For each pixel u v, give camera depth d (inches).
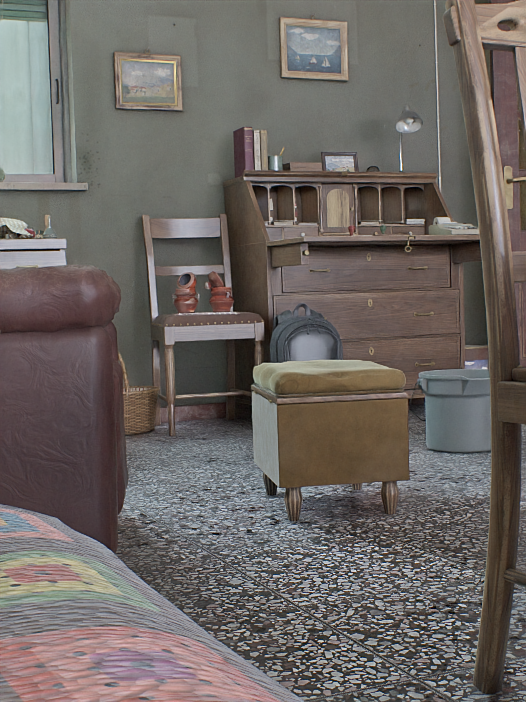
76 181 178.02
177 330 165.44
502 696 55.85
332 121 195.86
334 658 62.67
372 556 86.59
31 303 75.57
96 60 178.45
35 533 18.88
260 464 111.16
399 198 193.94
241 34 188.37
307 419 99.86
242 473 129.20
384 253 179.87
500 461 54.02
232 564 85.53
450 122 205.68
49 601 14.34
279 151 191.95
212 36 186.28
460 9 55.15
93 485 77.12
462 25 55.04
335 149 196.29
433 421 140.99
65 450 76.64
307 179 182.96
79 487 76.99
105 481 77.57
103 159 179.50
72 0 176.53
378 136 199.67
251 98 189.51
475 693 56.42
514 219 198.09
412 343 182.57
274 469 102.14
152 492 118.50
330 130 195.76
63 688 11.14
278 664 61.97
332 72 195.36
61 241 157.21
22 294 75.50
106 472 77.63
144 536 96.65
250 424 177.91
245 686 12.14
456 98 206.03
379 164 199.95
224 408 189.01
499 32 56.32
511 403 52.45
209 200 187.09
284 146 192.30
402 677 59.18
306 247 161.86
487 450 139.09
